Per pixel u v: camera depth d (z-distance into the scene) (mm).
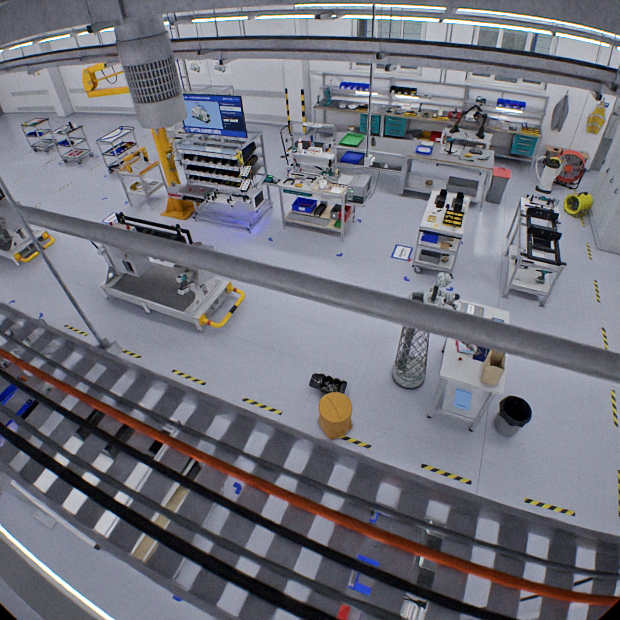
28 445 670
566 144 7936
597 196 6462
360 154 7874
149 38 1902
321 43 2521
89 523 589
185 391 708
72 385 795
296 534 560
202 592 517
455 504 572
